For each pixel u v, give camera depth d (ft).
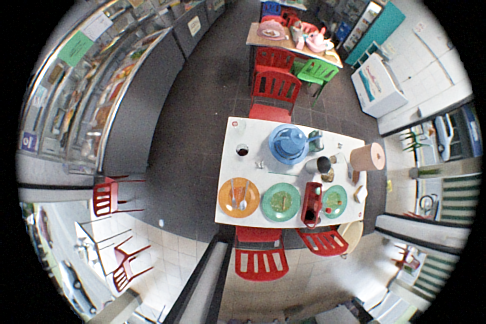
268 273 1.833
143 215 4.204
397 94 2.852
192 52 6.006
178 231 4.188
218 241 4.193
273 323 2.762
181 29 3.752
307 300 3.478
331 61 3.019
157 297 3.137
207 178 4.641
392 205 4.471
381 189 4.671
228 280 3.814
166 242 4.042
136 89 2.838
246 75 5.577
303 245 4.203
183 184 4.552
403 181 4.775
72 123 0.966
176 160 4.728
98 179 4.315
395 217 3.400
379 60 3.129
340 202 2.140
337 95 5.597
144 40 2.982
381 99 3.776
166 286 3.457
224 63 5.747
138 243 3.878
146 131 3.880
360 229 3.455
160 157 4.728
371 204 4.517
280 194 2.211
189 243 4.113
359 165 2.096
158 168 4.641
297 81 2.572
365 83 4.695
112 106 2.112
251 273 1.839
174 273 3.715
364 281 3.453
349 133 5.177
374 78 3.897
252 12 7.645
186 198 4.456
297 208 2.114
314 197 2.207
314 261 4.028
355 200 2.207
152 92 3.692
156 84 3.770
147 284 3.312
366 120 5.416
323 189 2.250
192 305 1.169
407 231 2.090
